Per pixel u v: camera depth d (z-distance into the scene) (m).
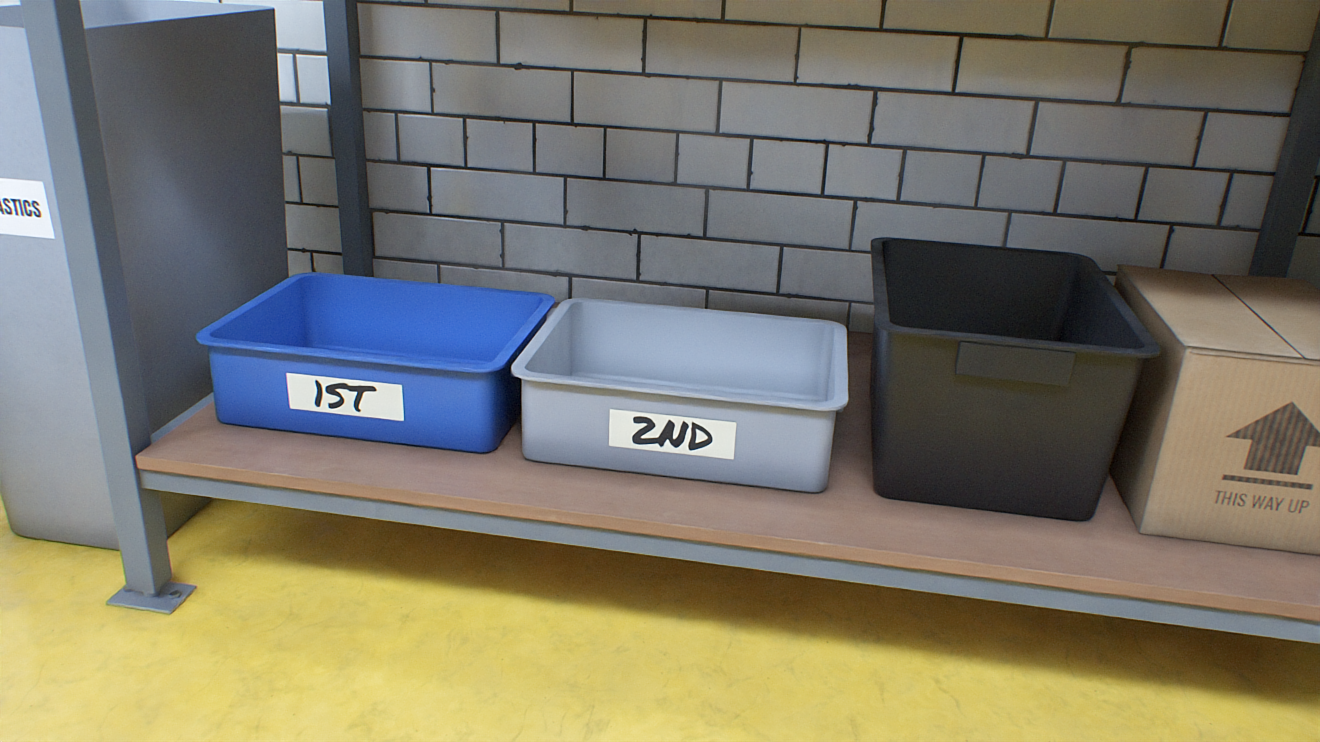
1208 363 1.092
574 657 1.280
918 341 1.136
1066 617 1.399
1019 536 1.162
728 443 1.221
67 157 1.119
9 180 1.240
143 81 1.299
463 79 1.743
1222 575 1.105
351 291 1.539
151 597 1.349
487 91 1.744
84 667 1.226
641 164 1.744
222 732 1.137
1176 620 1.102
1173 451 1.134
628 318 1.477
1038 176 1.640
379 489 1.209
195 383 1.501
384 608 1.356
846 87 1.641
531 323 1.387
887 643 1.331
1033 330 1.478
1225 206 1.608
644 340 1.486
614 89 1.706
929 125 1.640
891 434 1.190
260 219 1.617
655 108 1.705
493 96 1.745
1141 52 1.549
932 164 1.661
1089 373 1.117
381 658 1.263
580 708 1.196
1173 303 1.221
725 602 1.399
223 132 1.486
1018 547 1.141
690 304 1.822
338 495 1.233
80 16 1.095
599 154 1.750
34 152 1.219
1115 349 1.097
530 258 1.842
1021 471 1.180
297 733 1.140
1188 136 1.580
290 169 1.859
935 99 1.624
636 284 1.825
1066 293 1.449
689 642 1.316
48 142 1.117
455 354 1.549
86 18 1.571
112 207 1.175
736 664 1.280
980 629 1.366
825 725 1.186
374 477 1.227
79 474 1.406
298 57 1.780
